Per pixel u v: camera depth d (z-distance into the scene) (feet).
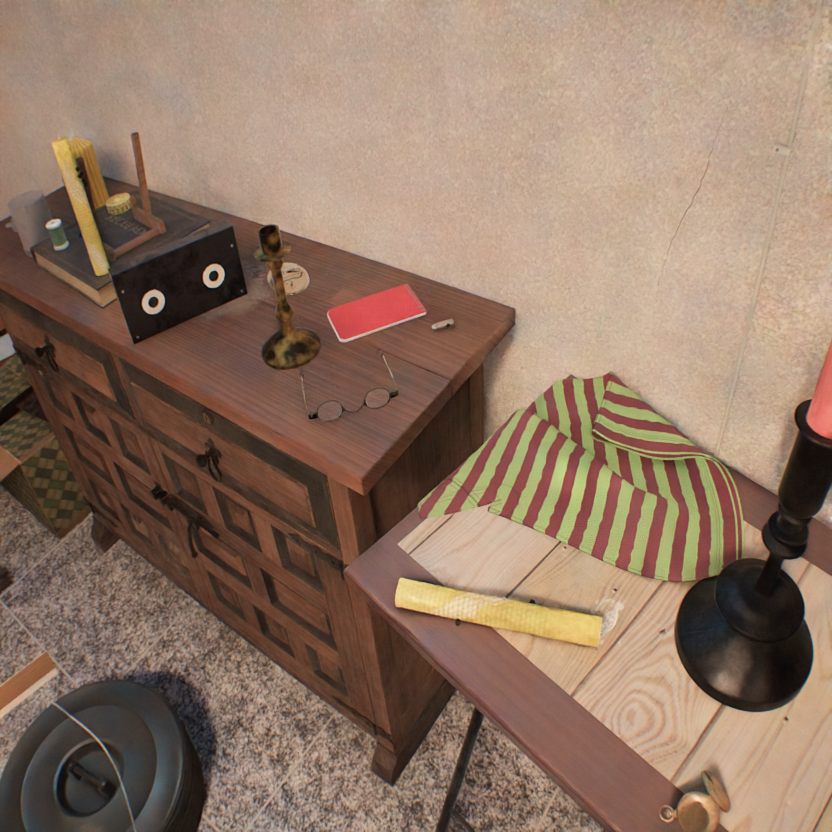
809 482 1.540
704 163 2.353
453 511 2.495
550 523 2.413
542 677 2.030
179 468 3.877
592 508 2.429
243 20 3.312
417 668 4.068
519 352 3.398
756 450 2.670
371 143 3.257
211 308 3.369
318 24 3.056
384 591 2.294
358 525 2.938
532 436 2.643
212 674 4.924
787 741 1.804
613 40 2.318
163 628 5.226
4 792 3.951
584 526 2.391
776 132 2.145
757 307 2.363
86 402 4.344
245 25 3.323
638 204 2.601
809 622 2.049
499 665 2.071
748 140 2.216
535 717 1.946
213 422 3.177
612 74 2.387
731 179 2.324
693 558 2.253
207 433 3.240
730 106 2.194
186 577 4.895
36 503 5.755
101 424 4.373
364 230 3.605
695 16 2.110
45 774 4.019
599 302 2.955
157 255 3.092
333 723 4.603
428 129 3.016
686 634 2.002
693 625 2.004
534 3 2.416
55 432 5.129
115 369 3.642
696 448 2.509
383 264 3.537
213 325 3.285
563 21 2.389
